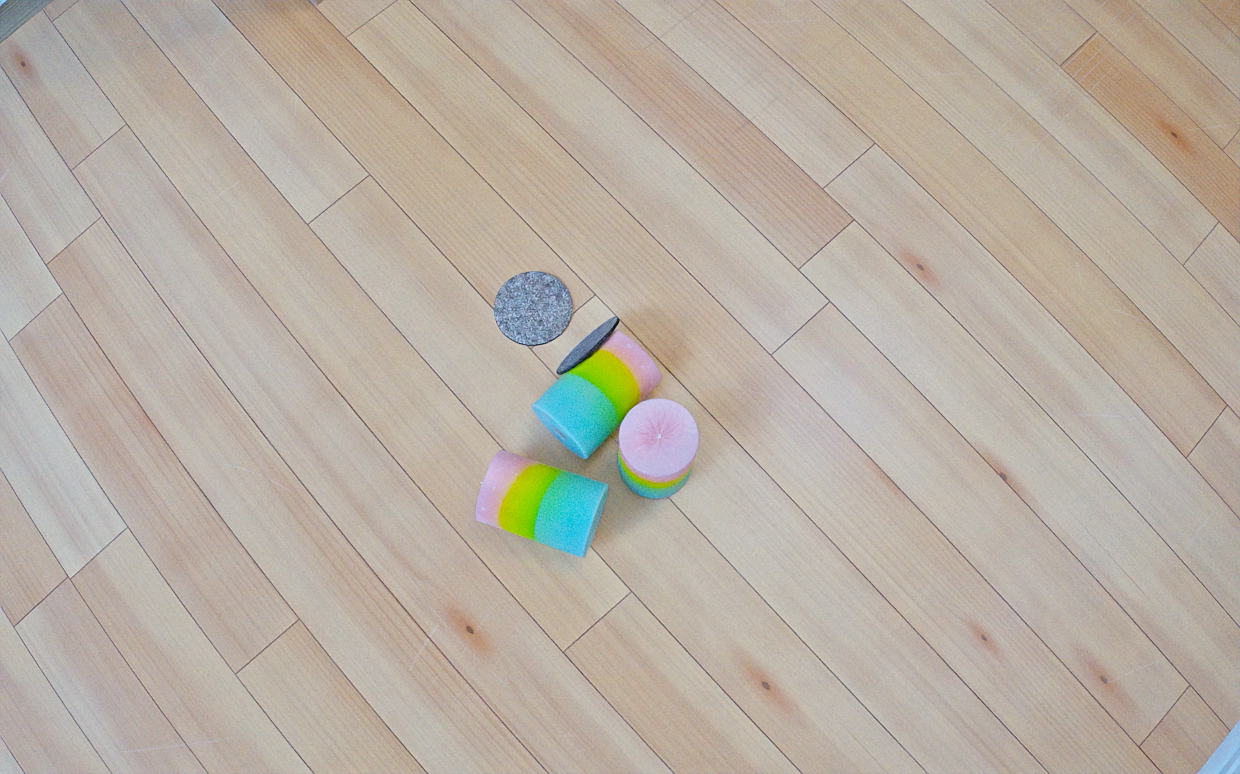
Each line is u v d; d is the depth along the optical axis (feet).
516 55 3.664
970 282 3.406
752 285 3.407
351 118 3.600
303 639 3.096
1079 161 3.538
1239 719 2.971
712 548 3.169
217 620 3.111
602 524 3.193
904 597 3.117
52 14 3.780
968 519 3.182
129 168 3.563
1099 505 3.186
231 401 3.311
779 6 3.719
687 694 3.045
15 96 3.671
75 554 3.168
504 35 3.689
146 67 3.687
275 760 2.989
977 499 3.200
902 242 3.447
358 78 3.647
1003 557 3.146
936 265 3.423
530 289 3.396
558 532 2.994
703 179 3.516
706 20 3.701
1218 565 3.120
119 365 3.350
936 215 3.475
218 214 3.502
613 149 3.551
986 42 3.679
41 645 3.081
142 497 3.222
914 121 3.580
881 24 3.698
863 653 3.071
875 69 3.641
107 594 3.131
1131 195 3.500
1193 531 3.154
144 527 3.194
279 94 3.635
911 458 3.240
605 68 3.644
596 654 3.082
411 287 3.415
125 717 3.020
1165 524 3.163
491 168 3.535
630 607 3.121
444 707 3.038
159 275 3.441
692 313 3.381
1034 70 3.646
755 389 3.308
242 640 3.094
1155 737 2.967
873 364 3.328
